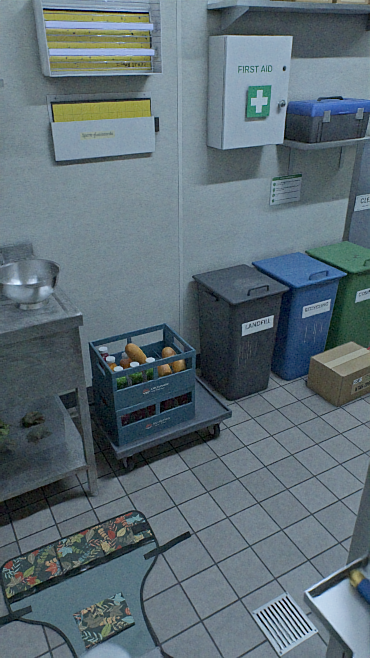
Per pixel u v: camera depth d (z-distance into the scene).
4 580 1.848
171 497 2.189
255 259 2.947
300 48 2.505
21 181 2.125
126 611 1.740
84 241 2.377
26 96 2.000
